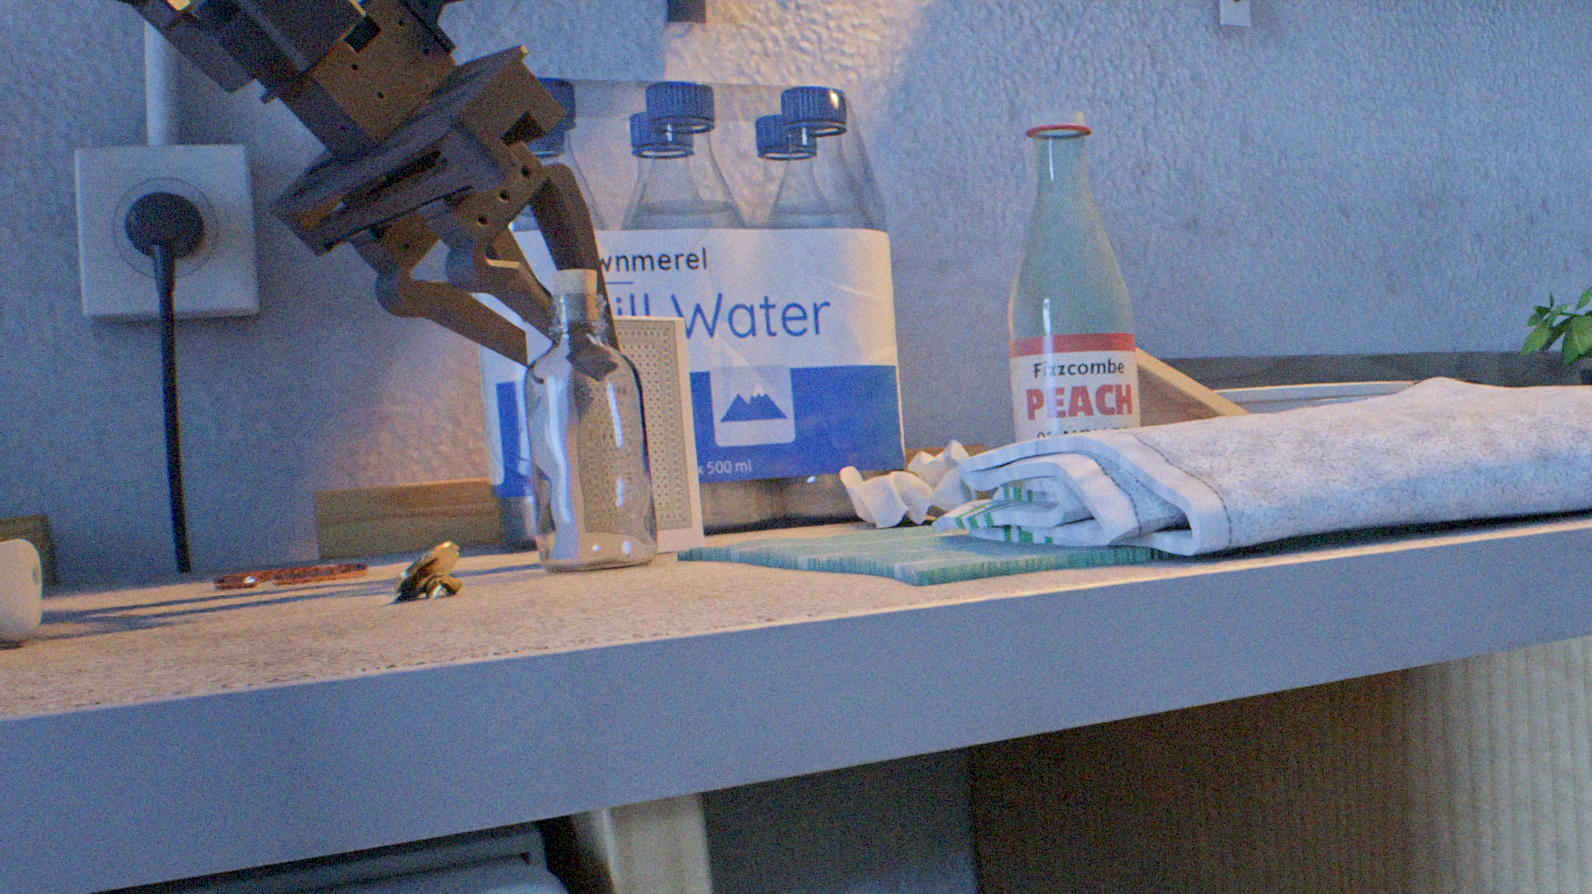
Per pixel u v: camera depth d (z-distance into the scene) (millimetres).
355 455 758
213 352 711
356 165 463
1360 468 420
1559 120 1273
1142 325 1049
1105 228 1026
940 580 371
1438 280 1204
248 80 419
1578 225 1293
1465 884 574
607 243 660
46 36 649
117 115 674
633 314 669
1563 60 1272
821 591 370
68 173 662
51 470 667
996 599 338
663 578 444
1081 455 422
